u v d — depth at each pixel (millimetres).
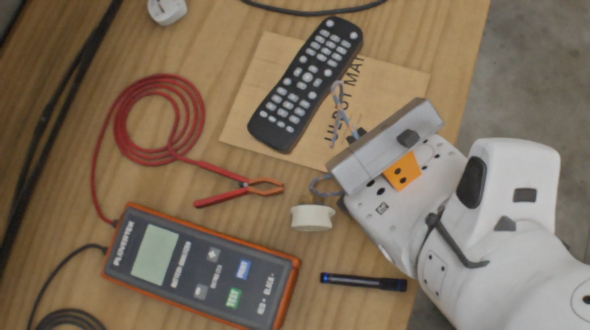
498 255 298
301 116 641
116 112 660
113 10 709
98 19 712
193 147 656
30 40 622
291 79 658
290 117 639
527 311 264
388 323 597
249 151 657
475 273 299
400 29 724
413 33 723
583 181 1601
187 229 579
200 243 574
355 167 375
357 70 696
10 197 619
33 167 624
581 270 277
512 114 1664
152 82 678
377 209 401
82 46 684
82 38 701
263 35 708
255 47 706
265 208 635
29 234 605
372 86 689
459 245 314
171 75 681
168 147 642
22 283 584
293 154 655
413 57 711
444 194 364
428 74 699
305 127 644
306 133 664
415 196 391
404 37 720
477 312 293
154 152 647
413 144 386
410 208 385
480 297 293
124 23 711
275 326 552
